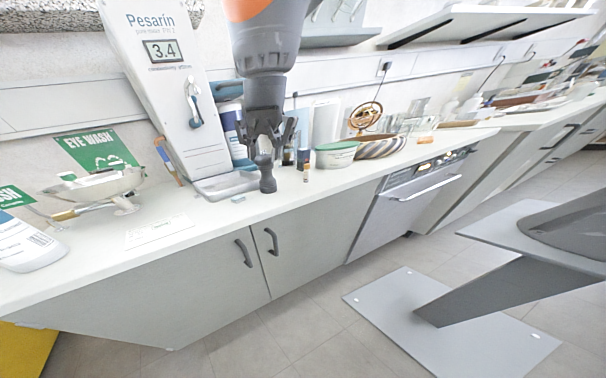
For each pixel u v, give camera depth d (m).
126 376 0.775
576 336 0.640
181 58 0.405
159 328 0.544
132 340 0.519
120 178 0.382
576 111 0.680
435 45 0.985
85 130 0.591
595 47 1.179
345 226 0.663
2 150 0.540
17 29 0.418
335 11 0.665
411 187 0.672
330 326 0.812
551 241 0.336
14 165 0.572
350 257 0.933
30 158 0.577
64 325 0.360
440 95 1.285
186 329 0.636
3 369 0.707
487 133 0.615
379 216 0.724
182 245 0.324
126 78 0.532
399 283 0.930
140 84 0.409
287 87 0.747
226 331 0.874
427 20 0.678
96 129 0.601
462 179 0.835
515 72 1.158
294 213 0.461
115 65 0.529
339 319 0.832
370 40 0.811
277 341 0.795
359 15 0.709
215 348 0.814
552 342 0.629
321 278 1.056
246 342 0.813
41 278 0.287
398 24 0.819
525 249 0.341
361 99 1.002
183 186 0.671
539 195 1.396
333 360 0.700
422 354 0.662
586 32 1.615
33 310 0.305
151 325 0.511
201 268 0.439
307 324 0.837
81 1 0.392
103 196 0.394
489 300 0.516
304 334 0.801
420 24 0.696
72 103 0.515
